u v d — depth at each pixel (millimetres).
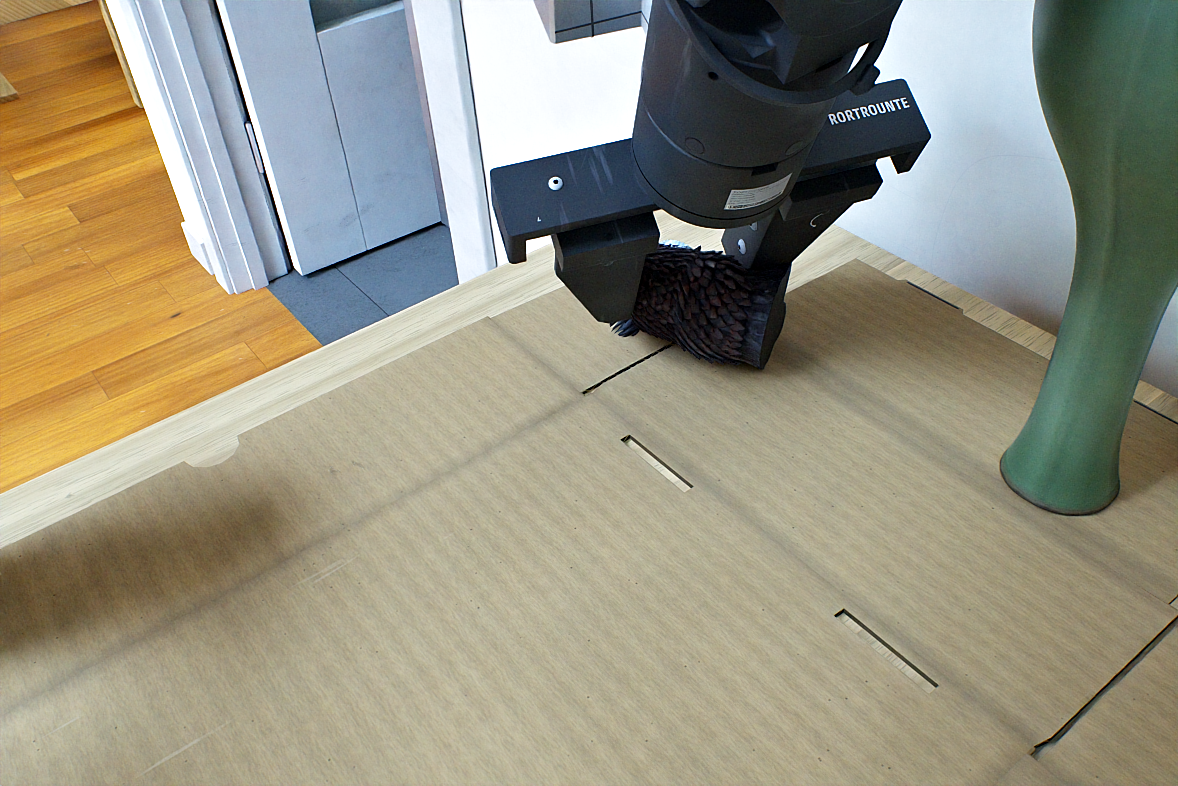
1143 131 248
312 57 1655
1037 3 265
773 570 341
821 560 343
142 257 1956
